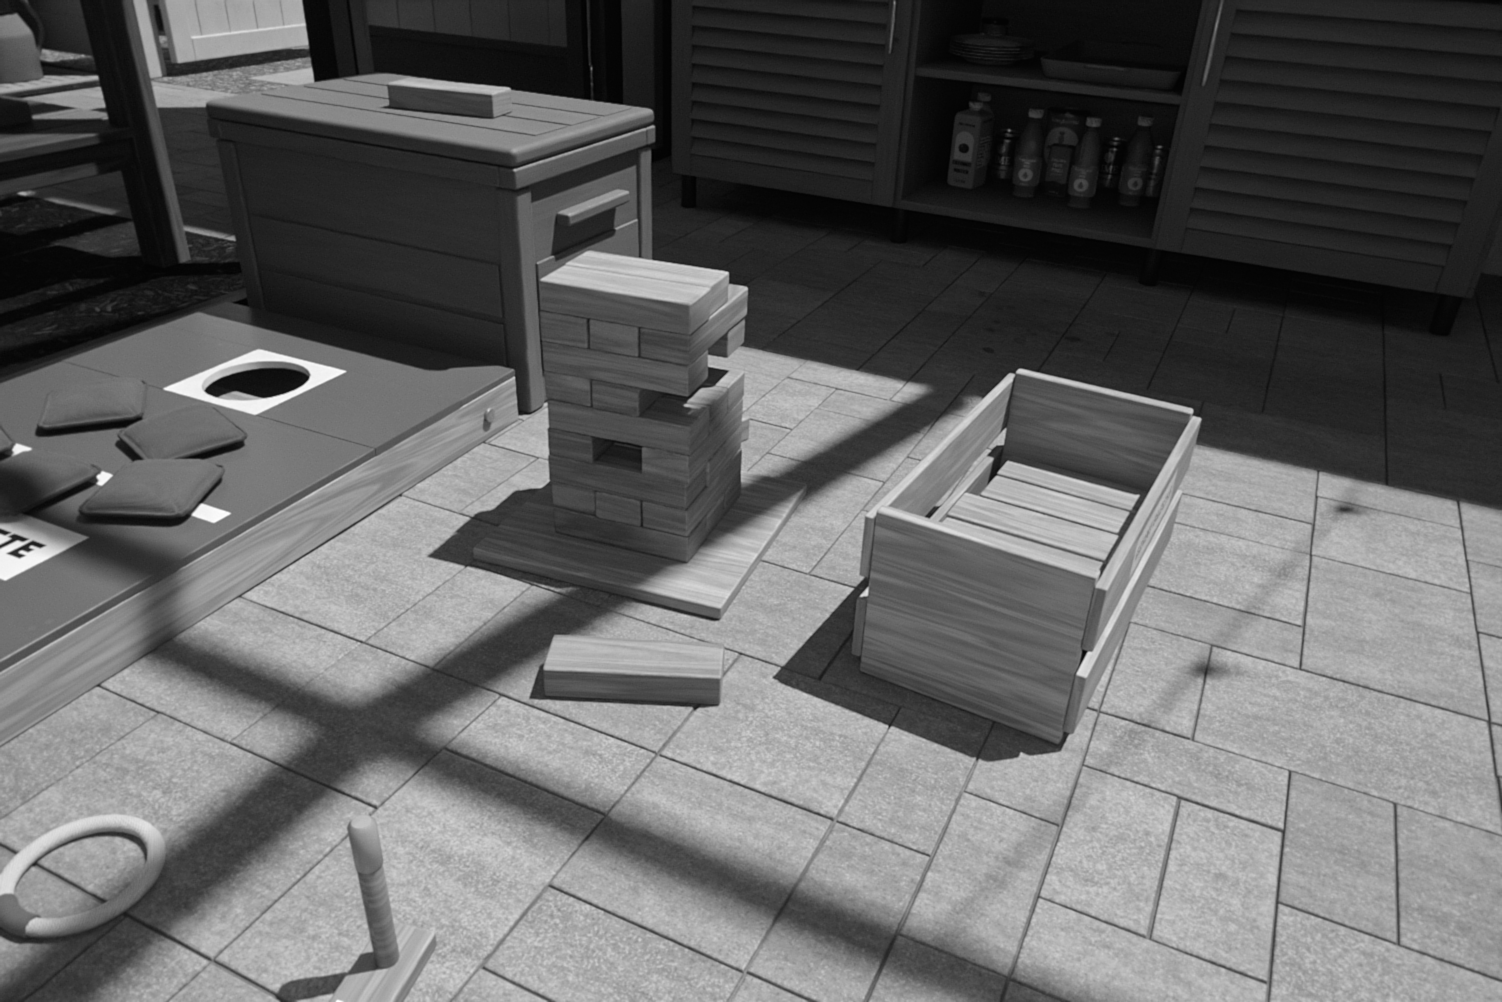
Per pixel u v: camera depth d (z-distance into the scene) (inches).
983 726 46.58
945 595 45.34
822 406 74.01
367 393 64.70
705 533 56.84
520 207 64.78
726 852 40.08
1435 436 73.49
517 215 64.80
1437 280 87.55
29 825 39.90
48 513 51.82
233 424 59.22
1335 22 83.51
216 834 39.88
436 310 70.81
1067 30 110.32
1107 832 41.62
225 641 49.63
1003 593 43.90
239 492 54.19
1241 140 89.42
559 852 39.79
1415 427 74.62
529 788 42.48
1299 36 84.46
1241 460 69.34
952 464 53.26
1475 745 46.74
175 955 35.49
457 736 44.83
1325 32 83.79
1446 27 80.81
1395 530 62.37
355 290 73.29
